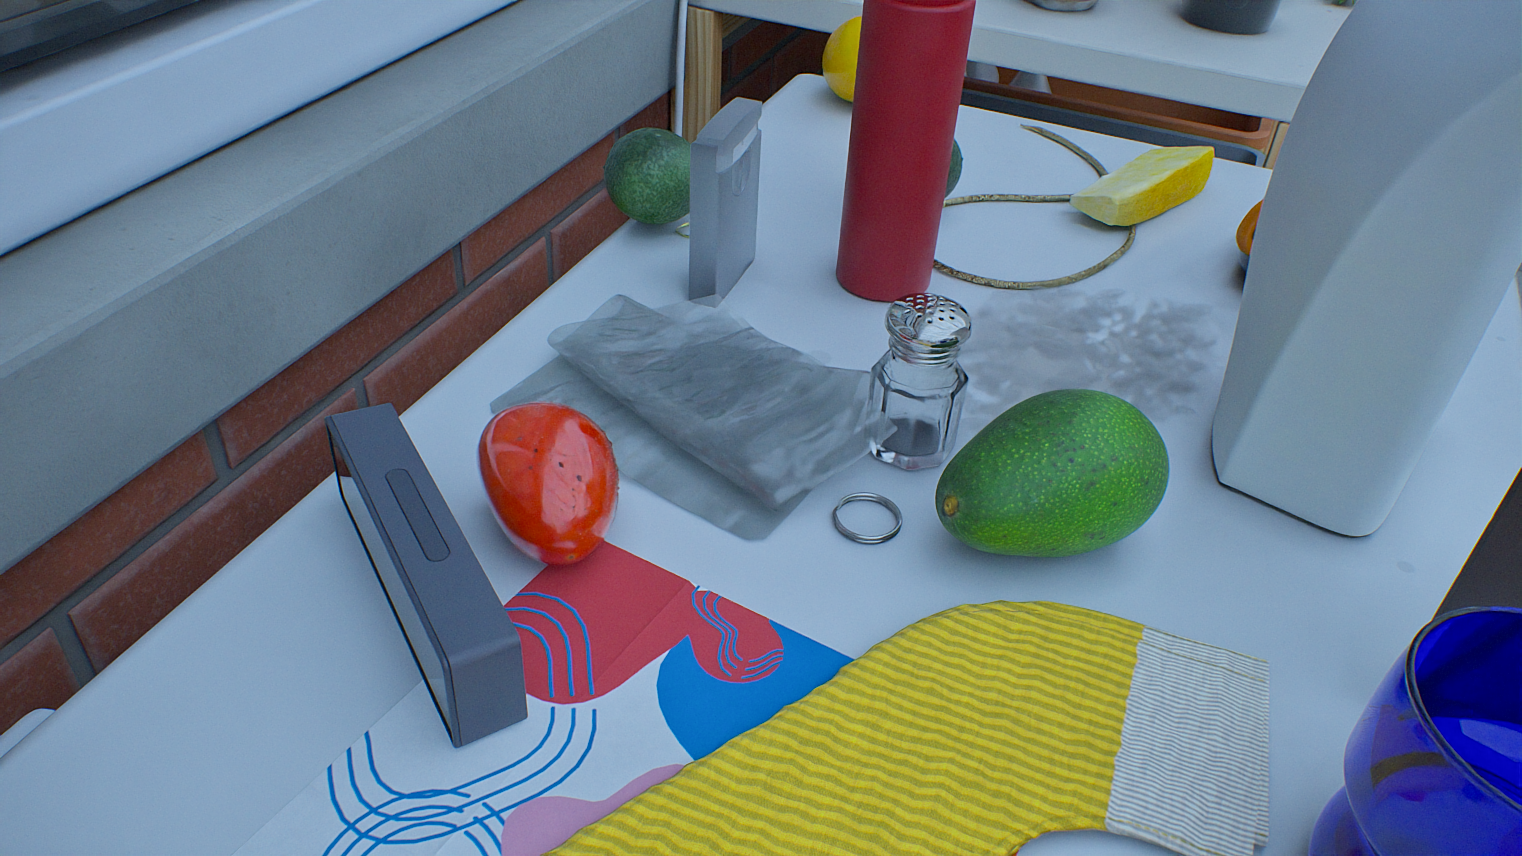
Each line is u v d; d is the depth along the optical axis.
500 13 0.841
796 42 1.278
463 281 0.811
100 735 0.393
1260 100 0.825
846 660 0.436
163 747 0.390
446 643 0.374
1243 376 0.503
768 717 0.413
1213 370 0.606
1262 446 0.501
